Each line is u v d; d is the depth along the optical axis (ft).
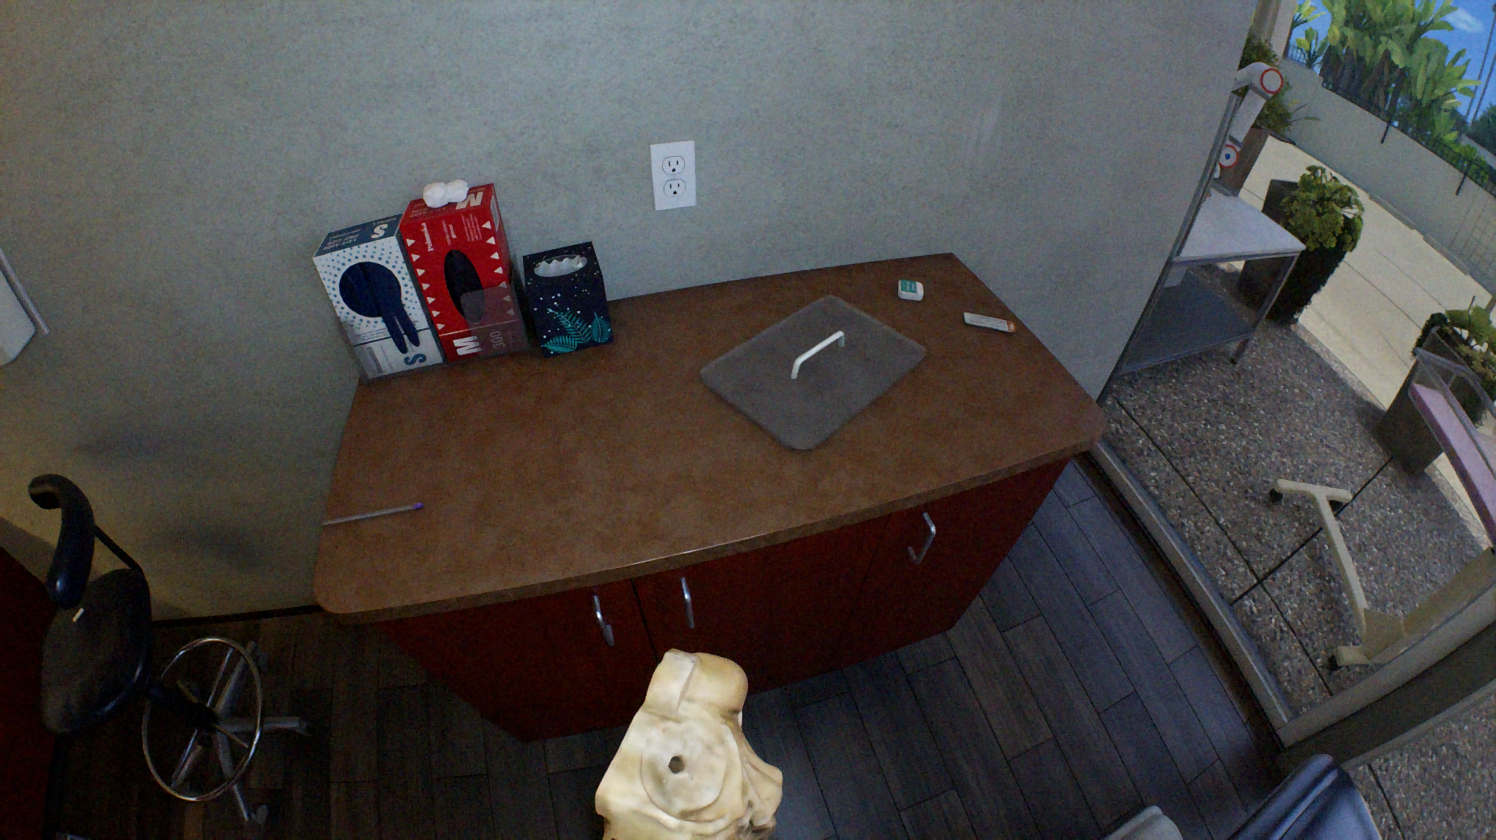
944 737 3.922
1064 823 3.274
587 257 2.818
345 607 1.848
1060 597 4.744
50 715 1.689
